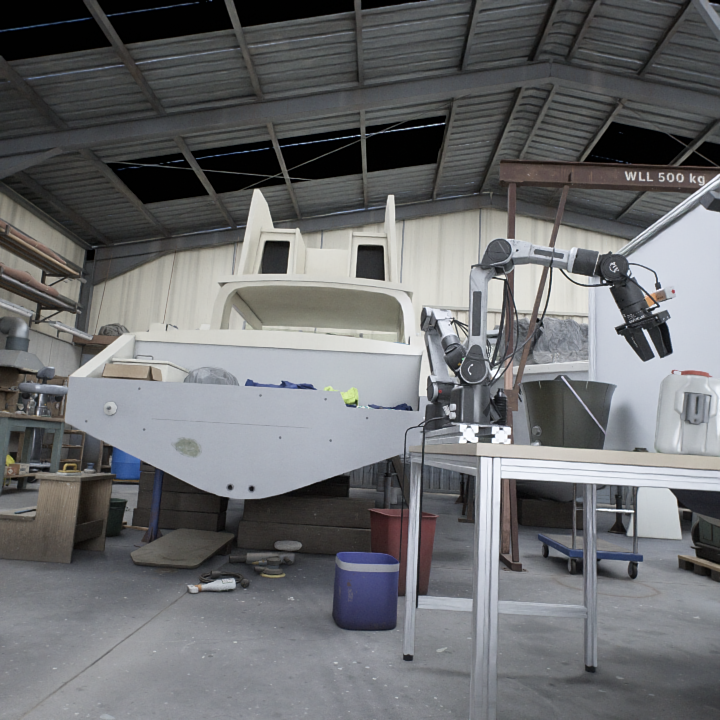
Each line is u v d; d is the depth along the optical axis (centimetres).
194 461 290.7
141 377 305.9
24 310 863.1
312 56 720.0
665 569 417.4
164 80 724.0
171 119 770.2
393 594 239.8
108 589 274.2
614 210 1132.3
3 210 911.1
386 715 160.9
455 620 257.2
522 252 131.5
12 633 207.7
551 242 445.2
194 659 193.5
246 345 369.6
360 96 766.2
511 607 206.7
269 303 633.9
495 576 94.3
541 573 375.4
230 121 766.9
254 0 618.3
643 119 855.4
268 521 401.9
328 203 1138.2
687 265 162.9
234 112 768.7
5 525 327.4
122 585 283.1
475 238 1166.3
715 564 396.6
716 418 118.1
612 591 334.8
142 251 1164.5
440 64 764.0
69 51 654.8
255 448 290.7
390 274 568.6
